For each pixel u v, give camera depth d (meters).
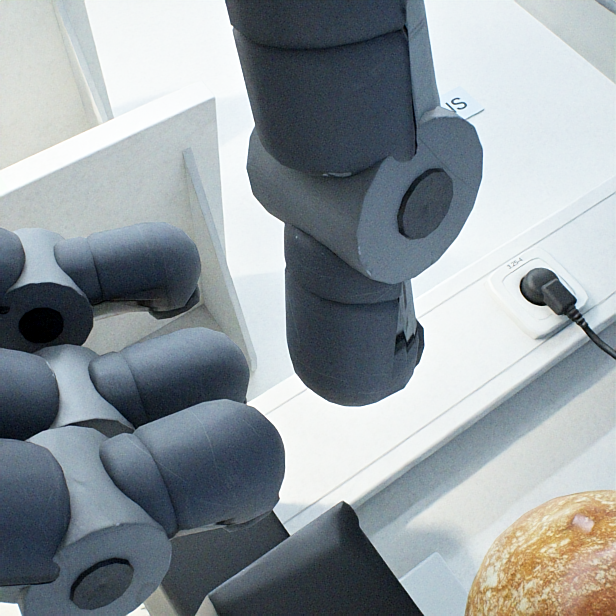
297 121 0.058
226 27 0.972
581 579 0.196
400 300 0.077
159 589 0.414
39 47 0.692
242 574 0.323
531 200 0.840
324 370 0.080
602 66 0.438
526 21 1.002
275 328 0.743
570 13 0.438
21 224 0.483
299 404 0.637
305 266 0.073
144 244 0.100
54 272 0.094
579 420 0.703
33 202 0.473
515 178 0.855
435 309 0.690
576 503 0.225
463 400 0.644
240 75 0.926
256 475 0.073
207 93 0.500
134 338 0.718
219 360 0.092
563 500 0.232
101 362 0.090
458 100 0.913
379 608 0.327
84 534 0.061
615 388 0.722
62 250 0.098
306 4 0.050
